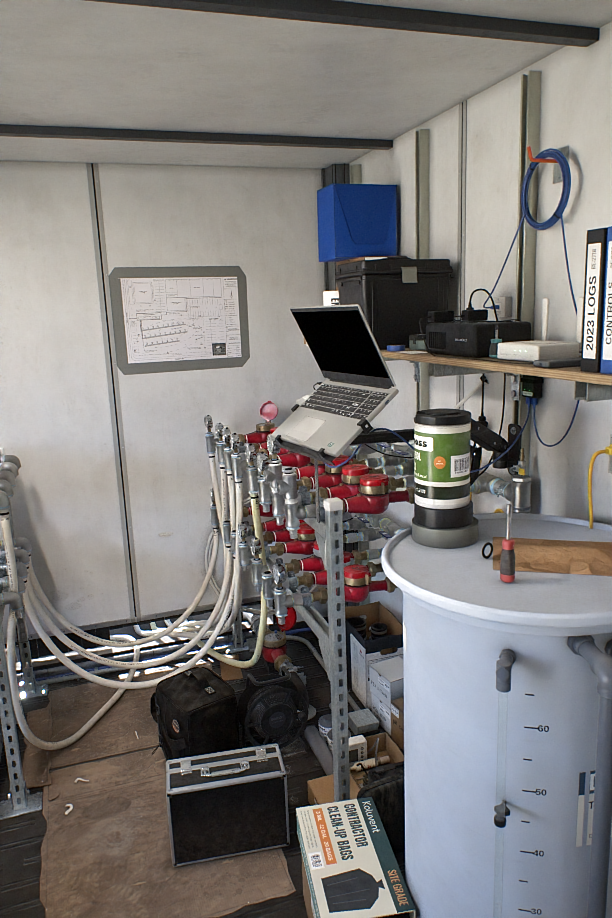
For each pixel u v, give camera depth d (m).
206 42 1.792
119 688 3.324
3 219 3.084
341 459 2.521
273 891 2.170
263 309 3.531
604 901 1.350
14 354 3.202
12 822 2.514
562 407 2.085
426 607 1.511
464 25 1.680
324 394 2.007
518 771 1.469
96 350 3.313
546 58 1.995
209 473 3.604
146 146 2.878
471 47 1.899
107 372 3.345
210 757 2.384
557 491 2.147
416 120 2.634
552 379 2.115
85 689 3.385
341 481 2.527
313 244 3.550
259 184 3.408
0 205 3.070
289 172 3.443
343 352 1.880
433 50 1.910
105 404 3.373
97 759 2.852
